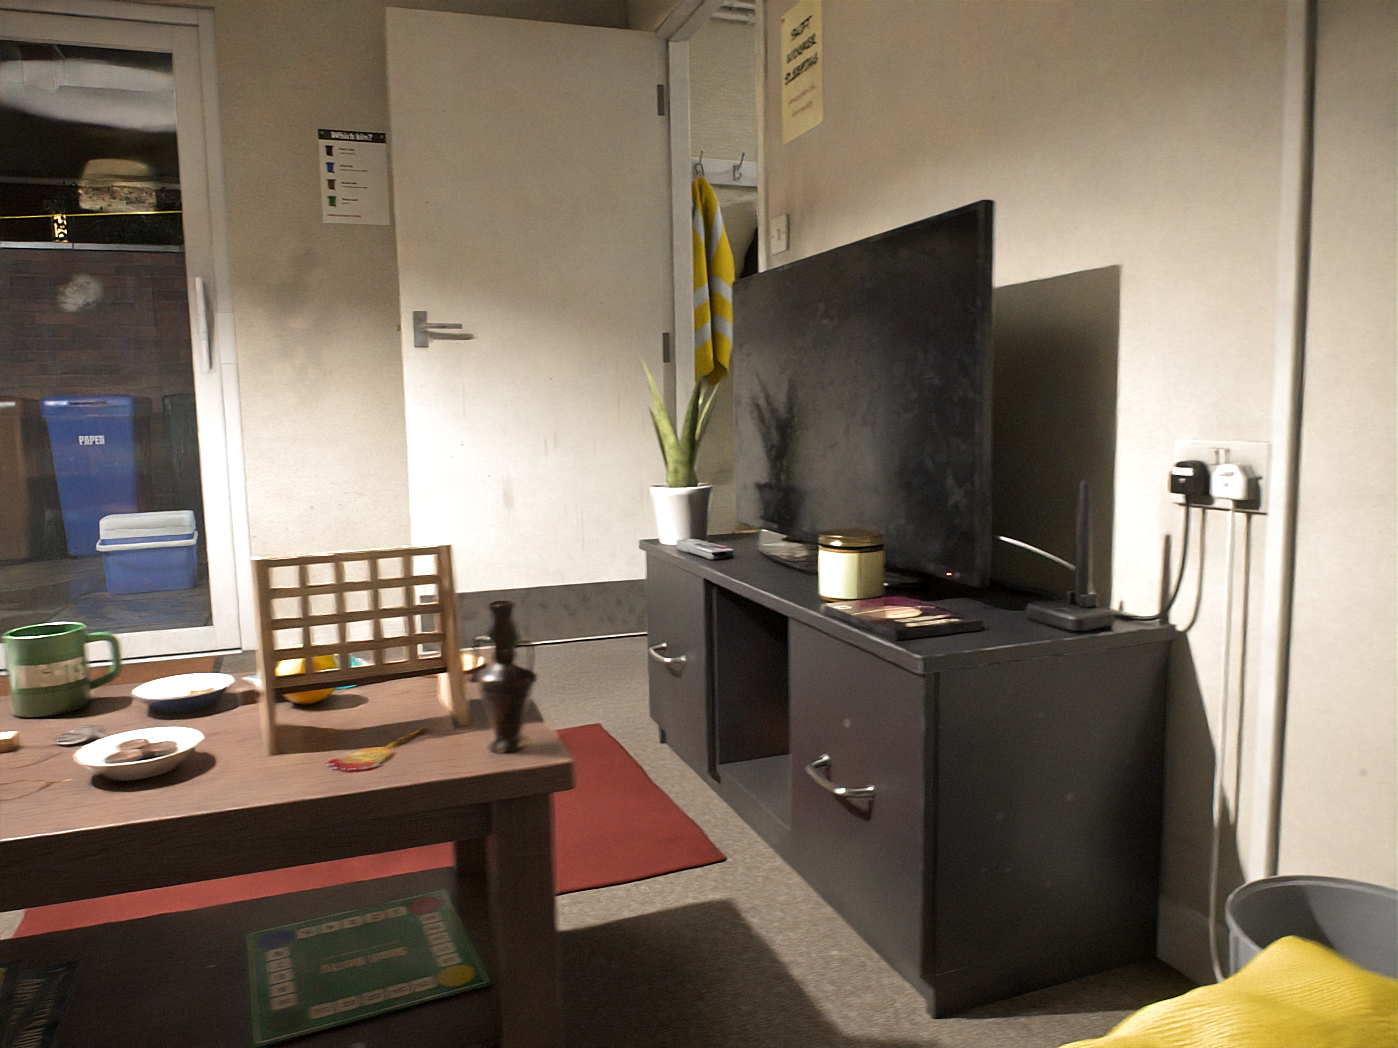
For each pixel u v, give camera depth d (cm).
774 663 195.4
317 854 92.0
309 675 104.0
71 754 99.6
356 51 317.4
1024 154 155.4
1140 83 132.4
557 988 99.6
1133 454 137.8
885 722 127.5
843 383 172.8
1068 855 129.1
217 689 113.7
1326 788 112.7
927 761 119.9
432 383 306.6
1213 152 122.2
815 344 181.9
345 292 323.8
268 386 318.6
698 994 130.7
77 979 111.6
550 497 321.9
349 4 315.2
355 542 332.9
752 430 211.7
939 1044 119.3
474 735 103.7
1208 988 43.1
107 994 108.6
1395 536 103.6
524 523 320.1
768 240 246.6
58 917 151.8
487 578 318.2
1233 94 118.9
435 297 304.2
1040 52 150.4
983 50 163.3
